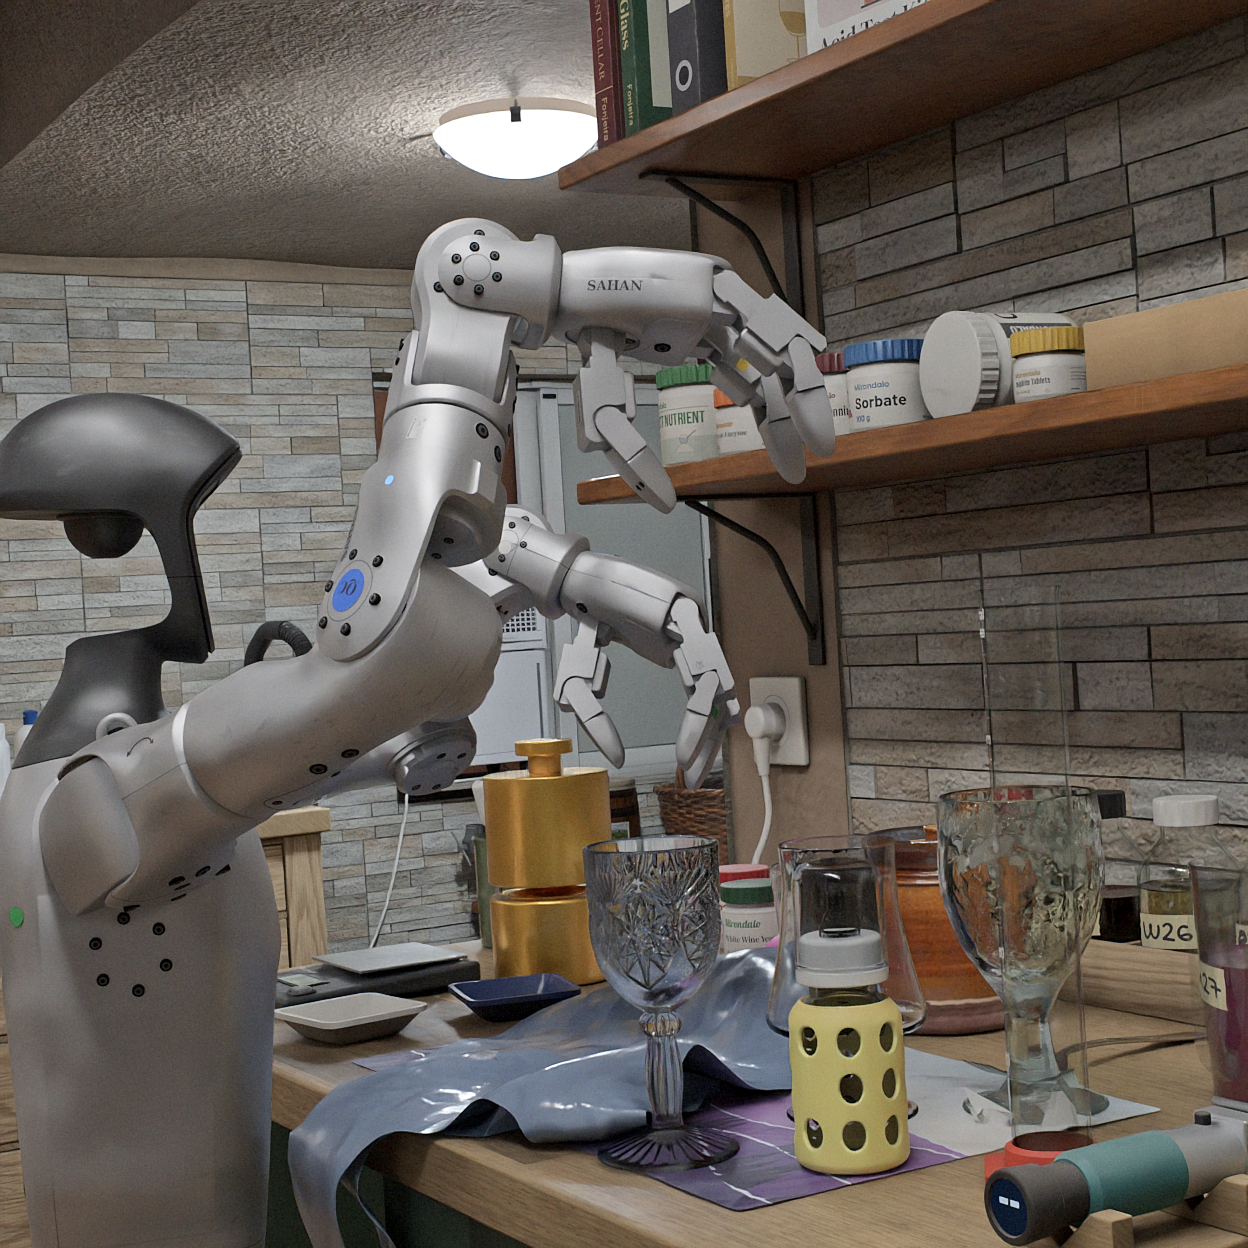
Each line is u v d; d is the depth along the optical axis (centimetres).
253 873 109.0
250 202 396.6
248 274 454.3
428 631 89.8
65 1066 104.2
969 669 174.6
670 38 176.6
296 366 459.0
